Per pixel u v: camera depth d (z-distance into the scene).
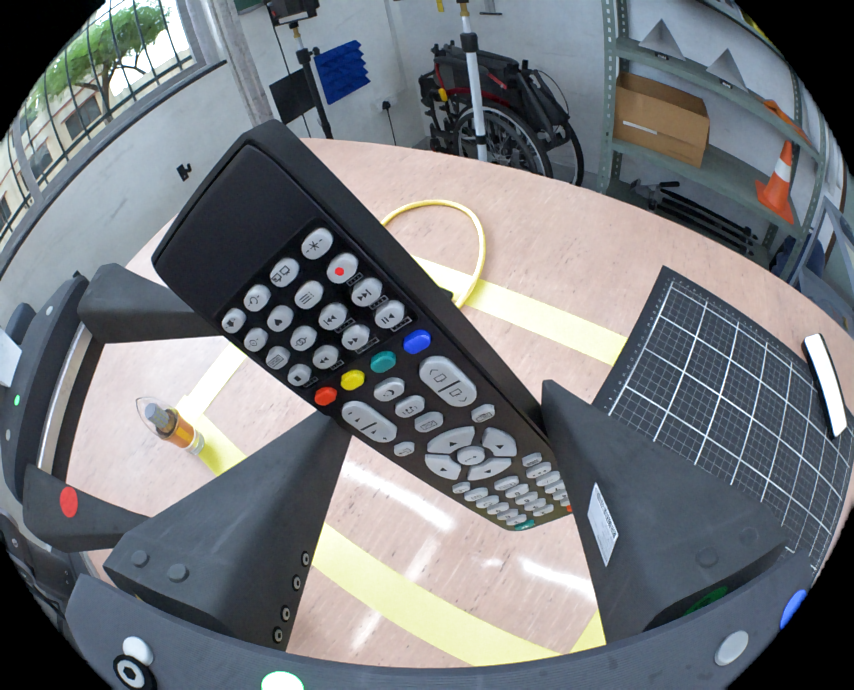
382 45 1.487
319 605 0.264
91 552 0.293
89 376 0.153
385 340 0.098
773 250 1.218
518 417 0.116
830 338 0.286
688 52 0.855
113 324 0.145
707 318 0.351
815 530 0.166
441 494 0.310
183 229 0.077
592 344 0.364
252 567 0.058
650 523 0.054
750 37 0.483
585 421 0.096
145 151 0.891
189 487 0.341
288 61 1.161
